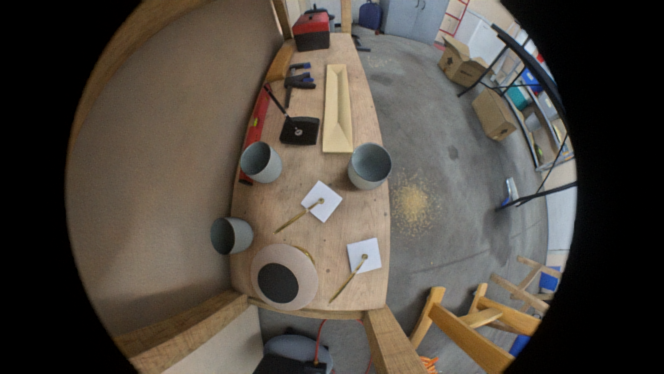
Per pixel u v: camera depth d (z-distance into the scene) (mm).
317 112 455
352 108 445
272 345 348
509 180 452
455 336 169
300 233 368
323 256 347
